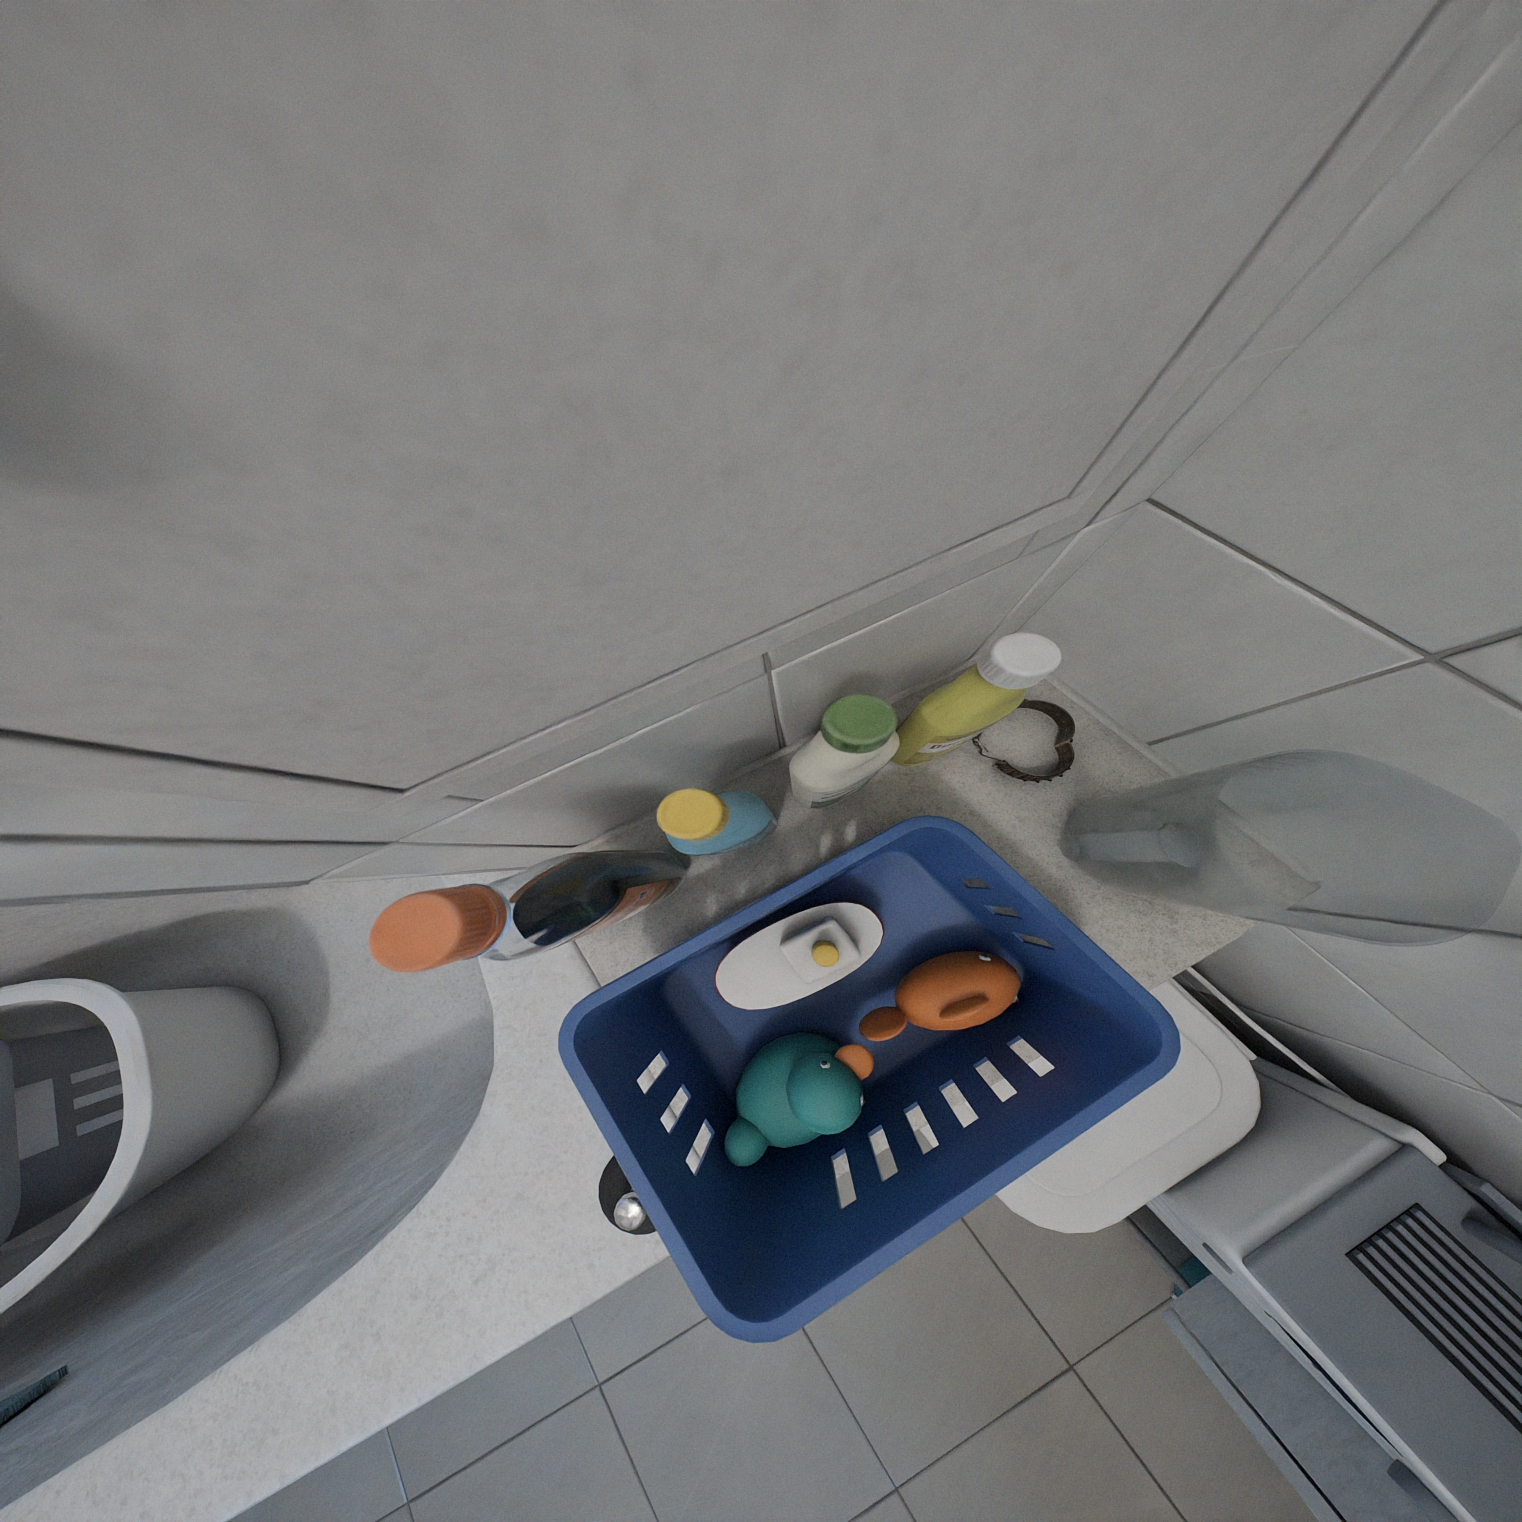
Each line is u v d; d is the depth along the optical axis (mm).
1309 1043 456
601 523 97
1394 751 232
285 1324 274
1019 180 74
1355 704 231
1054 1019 264
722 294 70
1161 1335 623
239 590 76
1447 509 168
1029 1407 606
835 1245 202
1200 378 157
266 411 58
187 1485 248
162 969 774
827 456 109
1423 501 171
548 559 99
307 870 184
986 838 346
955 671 403
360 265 51
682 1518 591
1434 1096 370
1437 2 79
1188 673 292
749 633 171
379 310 55
